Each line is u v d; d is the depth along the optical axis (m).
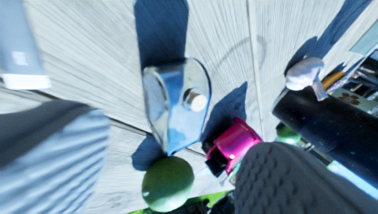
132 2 0.090
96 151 0.051
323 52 0.327
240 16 0.141
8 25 0.069
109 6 0.086
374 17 0.353
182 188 0.186
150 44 0.110
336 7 0.234
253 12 0.149
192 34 0.124
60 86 0.097
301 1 0.179
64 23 0.081
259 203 0.054
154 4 0.097
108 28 0.091
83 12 0.082
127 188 0.223
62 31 0.082
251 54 0.192
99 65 0.101
